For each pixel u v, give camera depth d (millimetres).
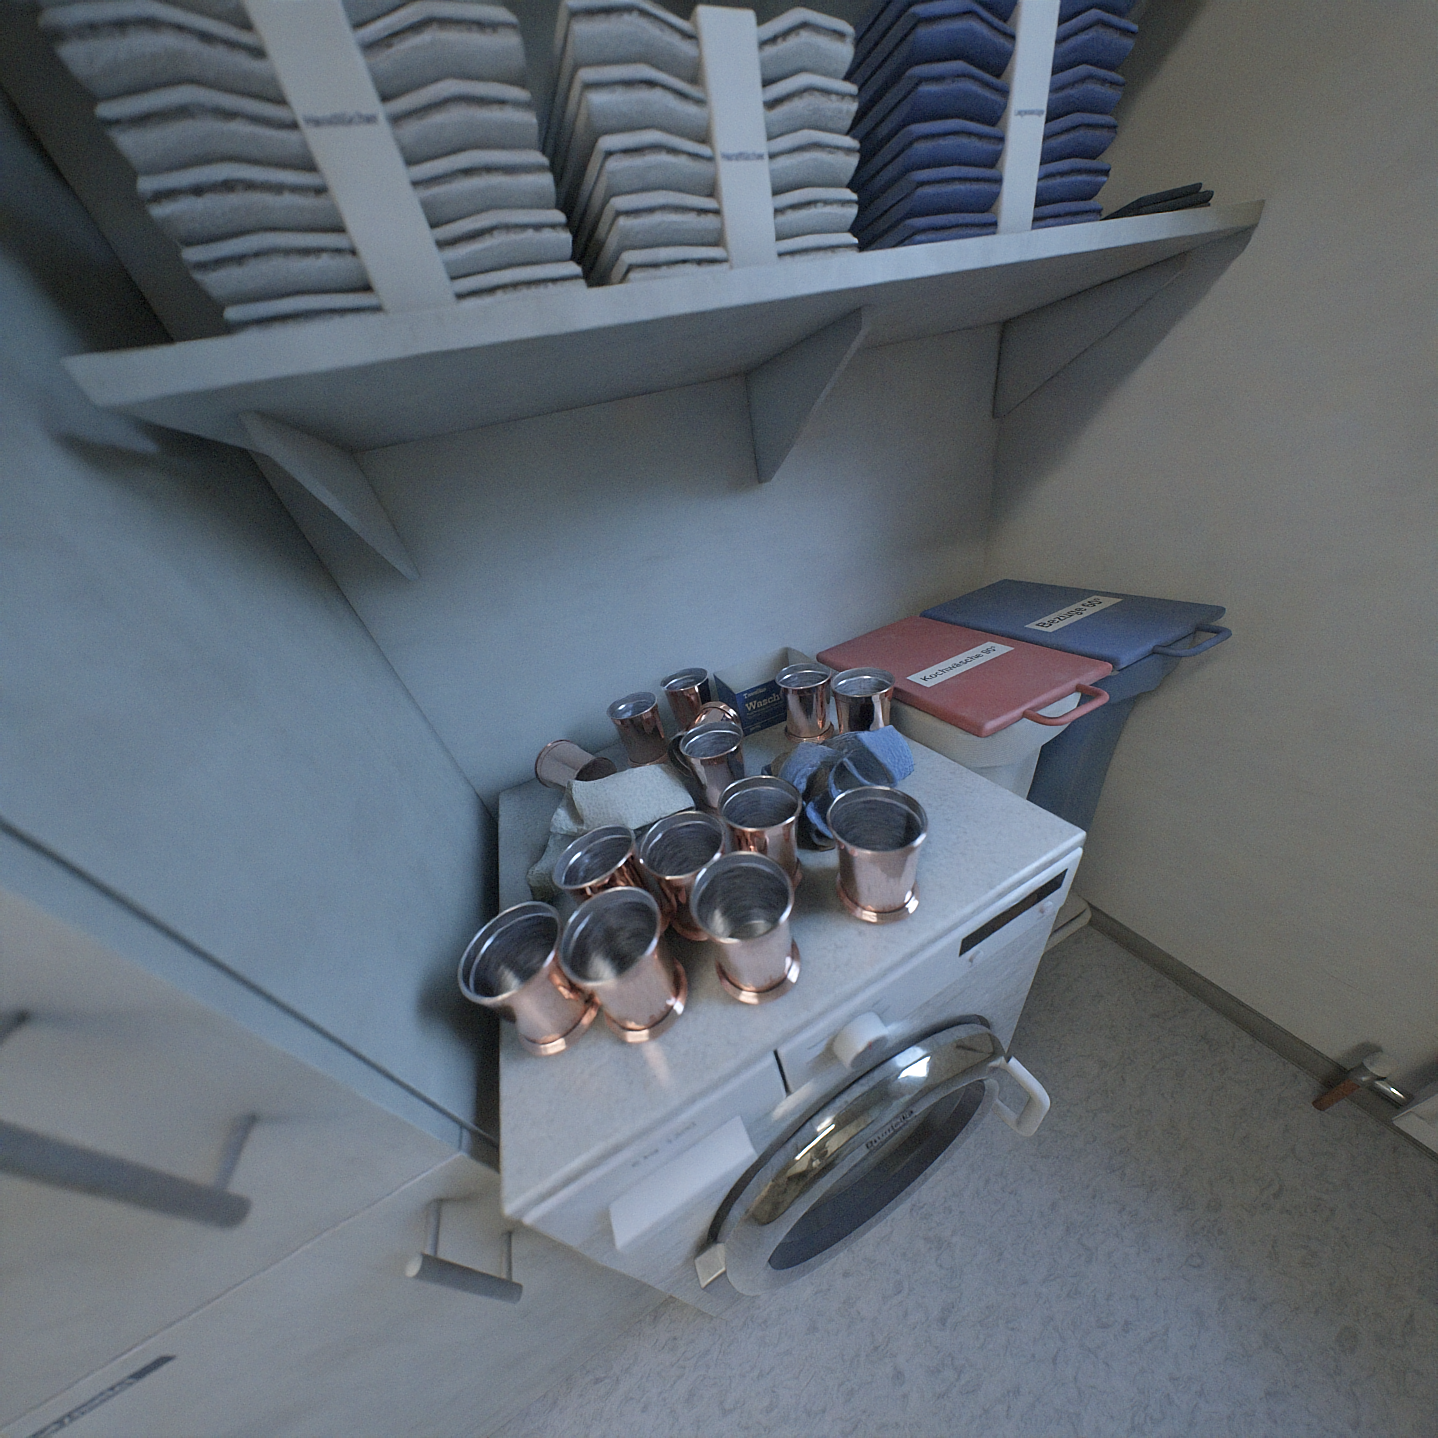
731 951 324
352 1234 328
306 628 442
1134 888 1008
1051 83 398
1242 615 682
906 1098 441
